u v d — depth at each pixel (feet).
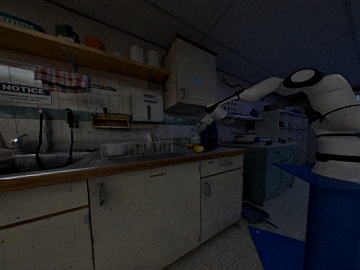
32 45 1.990
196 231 2.037
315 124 1.732
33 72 2.220
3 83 2.047
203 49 2.941
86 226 1.223
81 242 1.210
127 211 1.425
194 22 2.726
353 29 2.955
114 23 2.724
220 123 5.018
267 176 3.489
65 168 1.173
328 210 1.514
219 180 2.264
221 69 4.698
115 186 1.341
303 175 1.574
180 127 3.970
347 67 4.672
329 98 1.460
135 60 2.709
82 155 2.302
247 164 3.958
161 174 1.626
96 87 2.724
